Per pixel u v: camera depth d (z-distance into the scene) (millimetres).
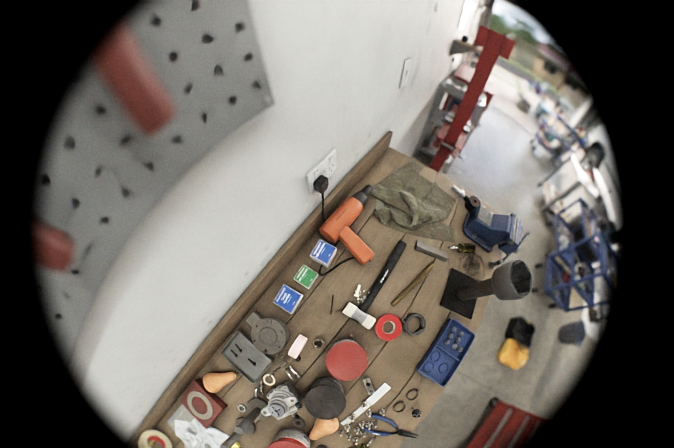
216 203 264
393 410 385
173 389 345
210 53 113
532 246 1398
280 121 274
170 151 146
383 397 409
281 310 544
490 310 1210
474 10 818
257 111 208
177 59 94
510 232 462
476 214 558
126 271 166
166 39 73
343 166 584
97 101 58
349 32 237
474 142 2108
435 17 406
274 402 347
